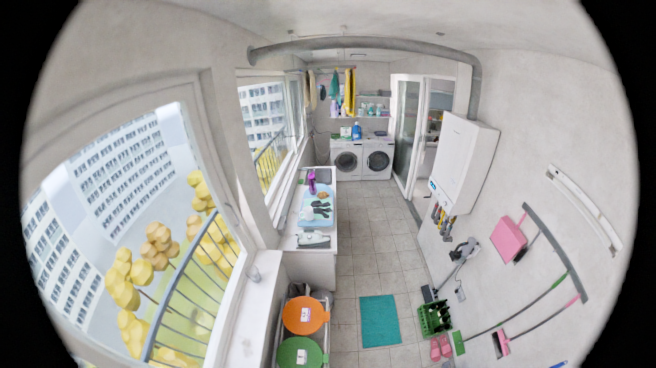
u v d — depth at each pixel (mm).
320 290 1563
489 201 956
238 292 785
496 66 661
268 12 535
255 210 972
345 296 1694
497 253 812
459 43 804
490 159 906
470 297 991
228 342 548
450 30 622
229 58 611
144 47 188
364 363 1049
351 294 1709
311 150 3401
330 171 2379
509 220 705
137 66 193
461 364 721
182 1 212
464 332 898
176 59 321
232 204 841
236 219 838
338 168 3424
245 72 833
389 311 1482
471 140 893
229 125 700
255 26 679
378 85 3128
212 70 516
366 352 1145
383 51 1747
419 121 2267
